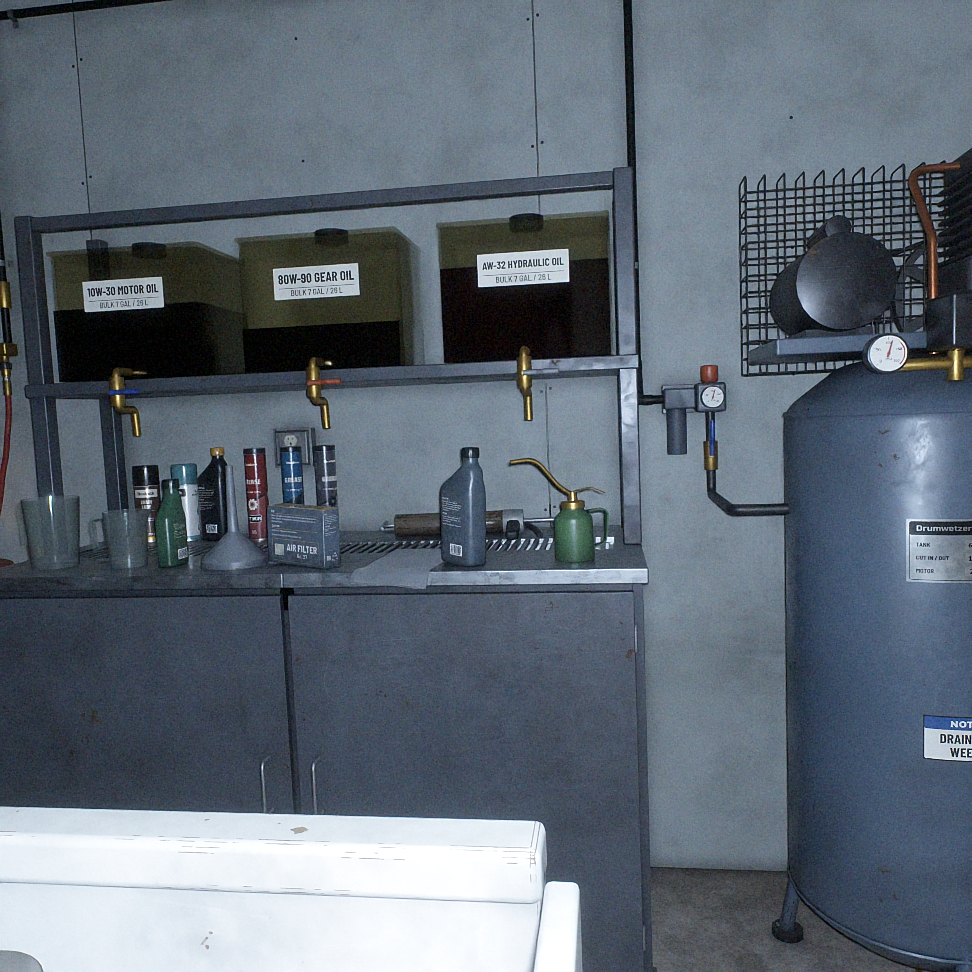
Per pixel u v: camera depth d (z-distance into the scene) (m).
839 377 1.592
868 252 1.500
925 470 1.418
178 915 0.474
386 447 2.198
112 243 2.250
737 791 2.154
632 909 1.599
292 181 2.168
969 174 1.528
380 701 1.631
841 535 1.520
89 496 2.327
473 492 1.596
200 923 0.473
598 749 1.580
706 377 1.986
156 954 0.478
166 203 2.219
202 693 1.681
